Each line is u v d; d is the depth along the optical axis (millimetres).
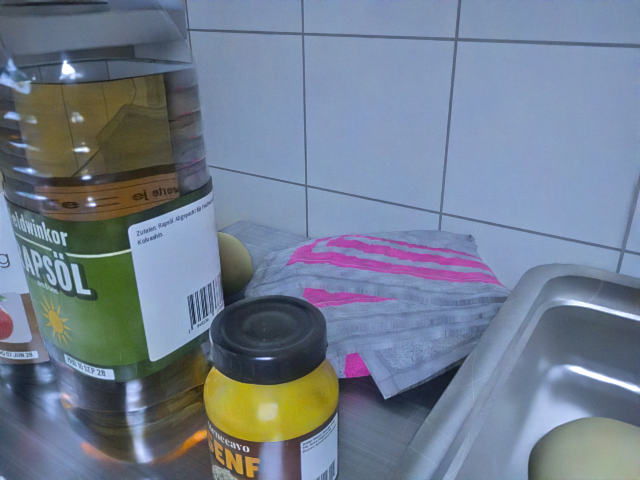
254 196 624
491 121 448
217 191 655
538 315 314
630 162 403
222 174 640
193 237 252
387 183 522
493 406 246
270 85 557
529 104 427
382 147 511
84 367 250
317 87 527
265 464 223
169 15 565
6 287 300
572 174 428
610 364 322
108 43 513
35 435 295
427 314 348
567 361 332
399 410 310
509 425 272
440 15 440
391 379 315
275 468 224
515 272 483
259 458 222
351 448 284
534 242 464
